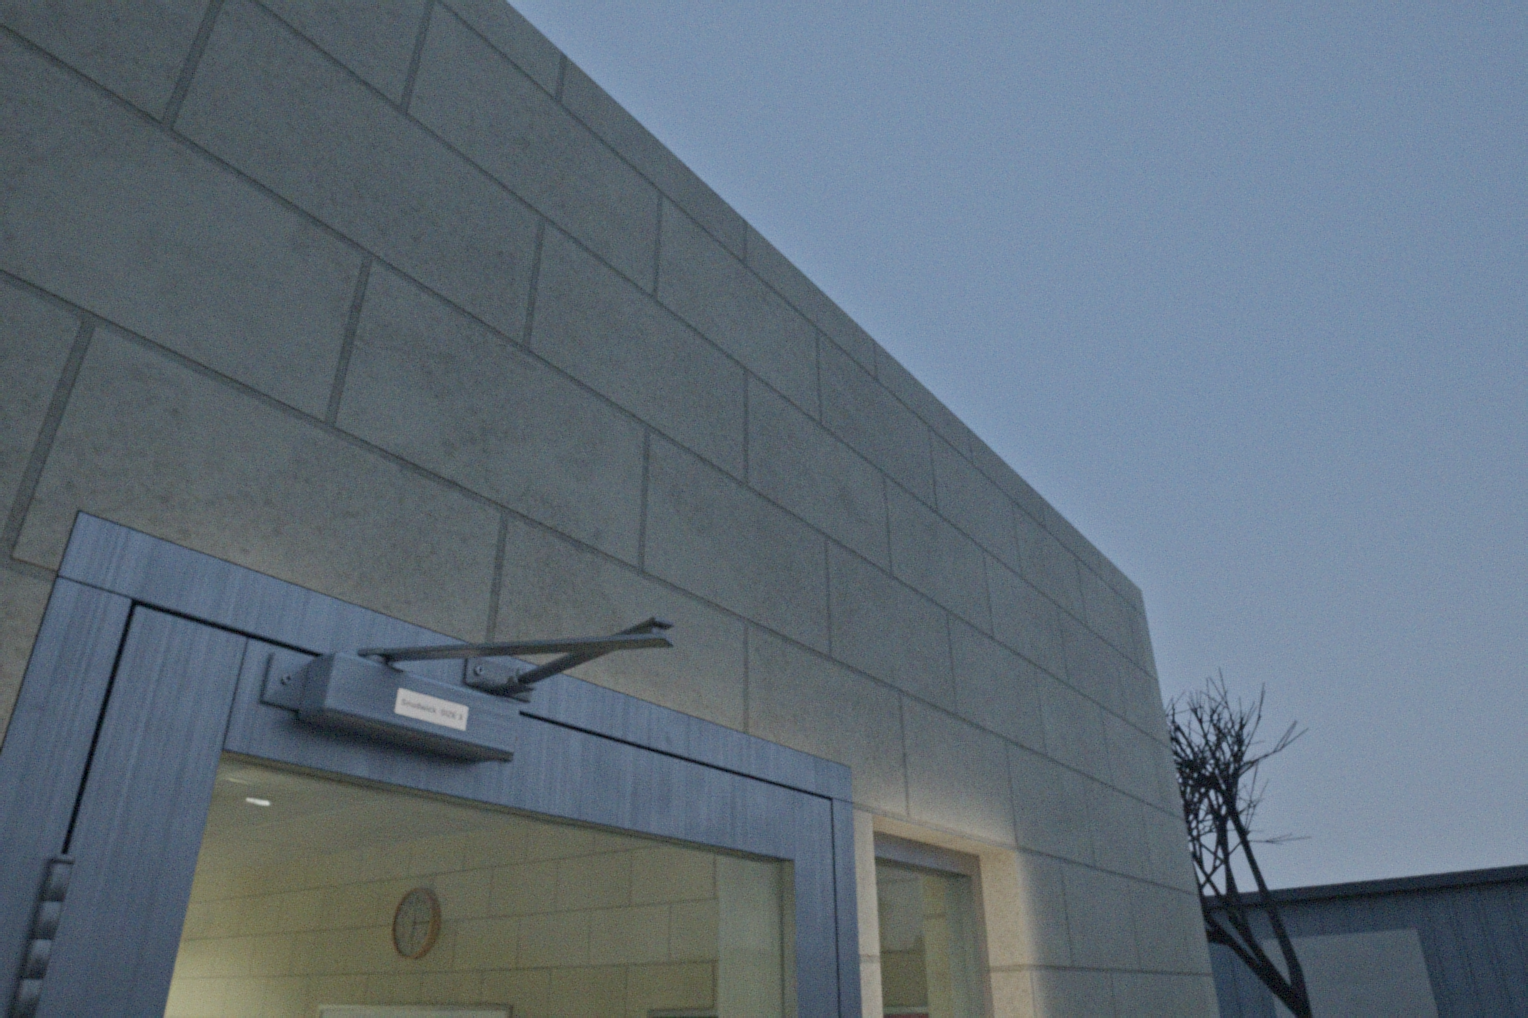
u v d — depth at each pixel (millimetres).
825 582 1508
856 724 1464
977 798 1722
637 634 753
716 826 1147
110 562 694
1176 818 2695
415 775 848
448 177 1090
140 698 686
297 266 896
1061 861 1950
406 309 988
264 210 883
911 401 1988
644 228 1381
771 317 1609
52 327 705
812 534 1517
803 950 1211
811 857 1279
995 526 2176
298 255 900
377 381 934
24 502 659
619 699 1076
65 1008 596
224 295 827
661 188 1447
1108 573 2820
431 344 1002
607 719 1053
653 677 1132
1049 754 2056
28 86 736
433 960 4157
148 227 788
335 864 4849
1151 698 2823
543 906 3879
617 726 1062
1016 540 2262
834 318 1804
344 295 930
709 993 3271
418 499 935
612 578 1124
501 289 1110
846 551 1590
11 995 574
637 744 1081
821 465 1604
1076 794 2120
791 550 1455
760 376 1526
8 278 689
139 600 704
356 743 812
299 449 846
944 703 1722
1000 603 2070
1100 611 2648
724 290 1511
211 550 758
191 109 849
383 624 864
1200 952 2540
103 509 701
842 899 1307
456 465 985
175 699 705
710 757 1172
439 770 869
